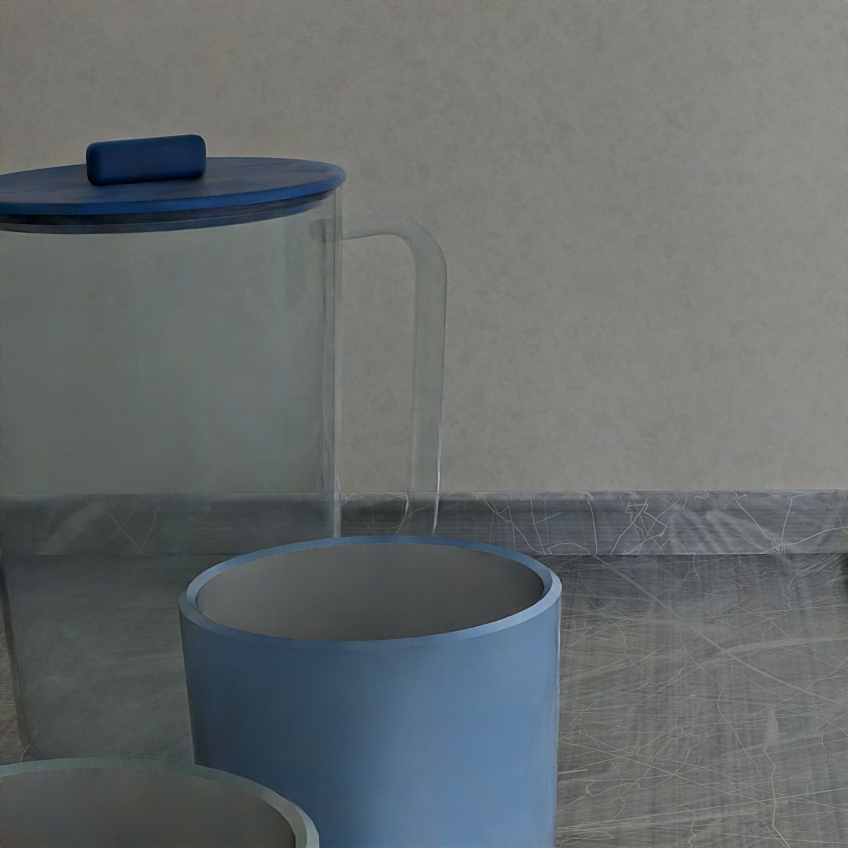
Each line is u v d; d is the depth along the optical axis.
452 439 1.020
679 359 1.003
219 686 0.450
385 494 0.834
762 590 0.776
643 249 0.993
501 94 0.983
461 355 1.011
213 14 0.986
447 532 0.830
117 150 0.611
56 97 1.000
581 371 1.008
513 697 0.449
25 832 0.375
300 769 0.442
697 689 0.679
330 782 0.441
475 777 0.447
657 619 0.748
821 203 0.982
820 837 0.565
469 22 0.977
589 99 0.981
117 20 0.990
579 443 1.016
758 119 0.976
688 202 0.987
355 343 1.014
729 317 0.997
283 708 0.440
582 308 1.002
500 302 1.004
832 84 0.970
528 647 0.450
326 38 0.984
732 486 1.014
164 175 0.618
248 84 0.992
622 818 0.583
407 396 1.018
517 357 1.009
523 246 0.998
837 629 0.730
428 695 0.438
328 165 0.634
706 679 0.688
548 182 0.990
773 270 0.991
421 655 0.435
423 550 0.506
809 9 0.963
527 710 0.454
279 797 0.358
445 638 0.437
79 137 1.004
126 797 0.376
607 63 0.976
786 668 0.695
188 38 0.989
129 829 0.377
